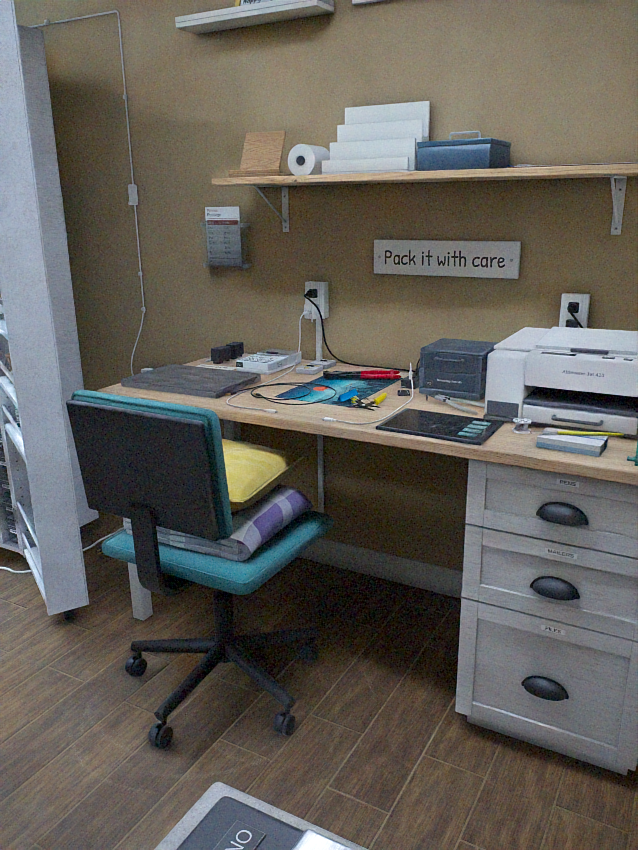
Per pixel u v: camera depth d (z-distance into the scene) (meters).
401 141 1.911
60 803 1.552
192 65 2.303
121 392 1.977
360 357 2.292
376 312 2.222
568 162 1.843
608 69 1.744
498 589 1.584
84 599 2.186
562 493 1.460
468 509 1.564
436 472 2.271
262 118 2.233
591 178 1.827
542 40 1.797
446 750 1.690
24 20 2.589
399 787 1.584
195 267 2.515
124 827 1.490
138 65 2.403
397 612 2.264
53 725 1.787
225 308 2.500
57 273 2.479
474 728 1.759
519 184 1.916
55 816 1.519
